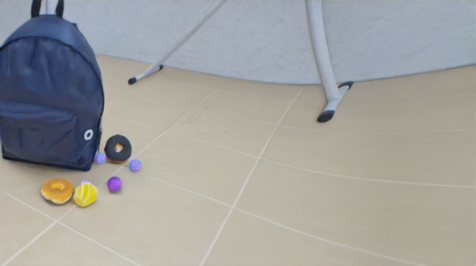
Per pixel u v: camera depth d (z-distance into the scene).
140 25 1.830
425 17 1.355
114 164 0.941
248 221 0.730
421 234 0.703
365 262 0.637
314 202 0.788
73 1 2.020
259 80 1.599
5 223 0.725
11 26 1.979
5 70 0.740
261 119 1.216
